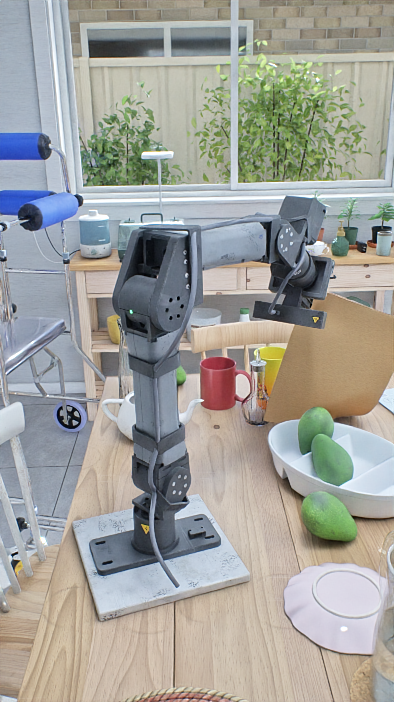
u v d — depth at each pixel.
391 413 1.400
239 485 1.146
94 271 2.793
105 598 0.870
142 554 0.938
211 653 0.798
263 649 0.803
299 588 0.878
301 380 1.292
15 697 1.125
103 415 1.416
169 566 0.927
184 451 0.922
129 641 0.818
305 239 1.014
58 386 3.329
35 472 2.625
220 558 0.942
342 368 1.269
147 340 0.829
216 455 1.246
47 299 3.174
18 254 3.092
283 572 0.933
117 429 1.353
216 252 0.880
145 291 0.814
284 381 1.298
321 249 2.813
